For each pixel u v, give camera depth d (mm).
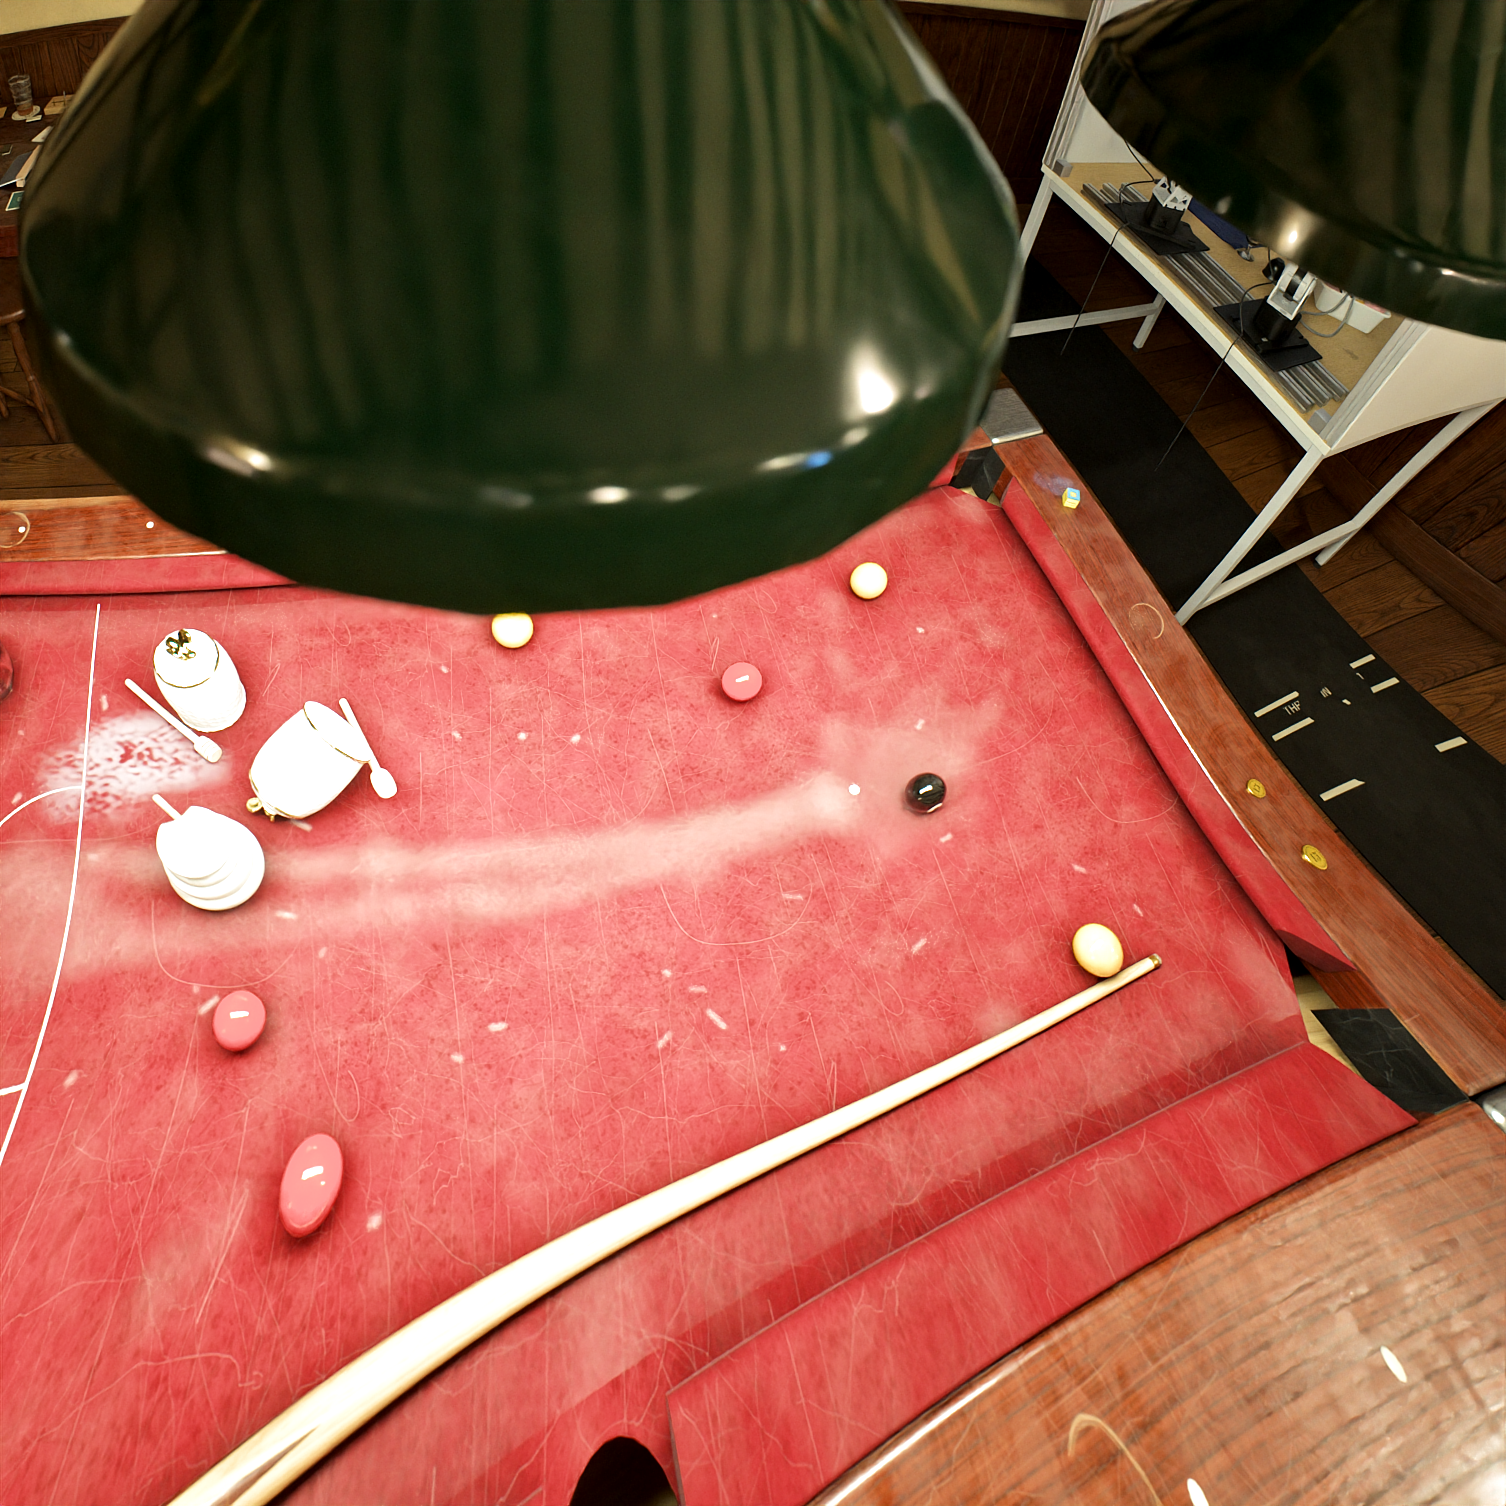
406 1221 530
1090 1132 596
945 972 694
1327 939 690
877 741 934
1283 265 1856
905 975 693
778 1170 565
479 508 152
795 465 165
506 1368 490
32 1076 573
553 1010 661
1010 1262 520
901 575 1142
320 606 1036
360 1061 605
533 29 164
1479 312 274
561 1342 498
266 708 908
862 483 178
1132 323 3050
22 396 2118
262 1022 598
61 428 2208
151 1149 548
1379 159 288
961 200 208
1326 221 296
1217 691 920
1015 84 3317
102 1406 478
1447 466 1970
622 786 880
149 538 1032
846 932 736
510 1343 496
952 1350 492
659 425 157
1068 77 3359
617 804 861
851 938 730
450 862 787
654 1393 488
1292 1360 513
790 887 782
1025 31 3165
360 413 153
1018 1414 480
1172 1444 484
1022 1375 489
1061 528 1164
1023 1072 623
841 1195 557
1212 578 1684
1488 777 1583
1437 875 1415
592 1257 515
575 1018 656
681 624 1065
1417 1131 602
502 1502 462
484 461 152
